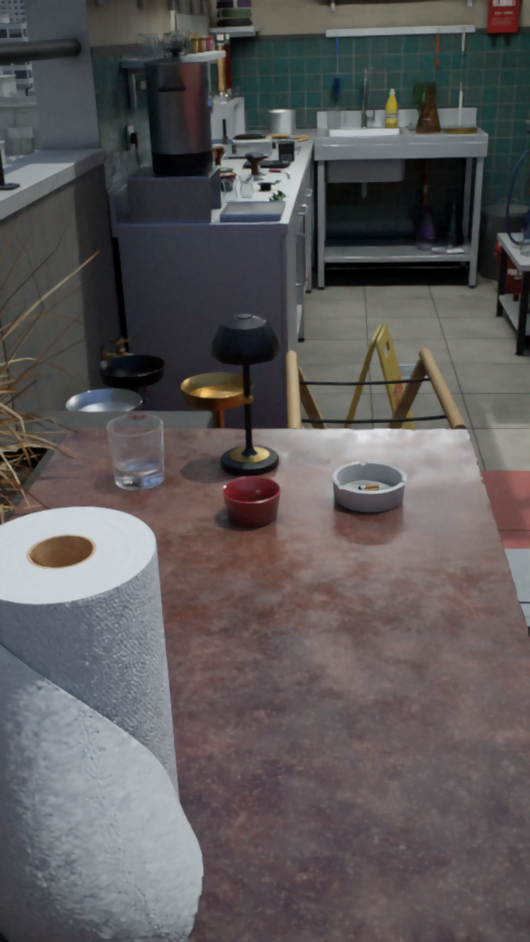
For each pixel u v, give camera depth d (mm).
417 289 5773
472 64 5734
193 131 3075
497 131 5888
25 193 2300
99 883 613
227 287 3207
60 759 615
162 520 1278
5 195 2185
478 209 5542
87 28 2882
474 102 5826
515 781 820
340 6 5658
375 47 5738
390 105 5788
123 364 2773
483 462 3479
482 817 784
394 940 681
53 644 605
